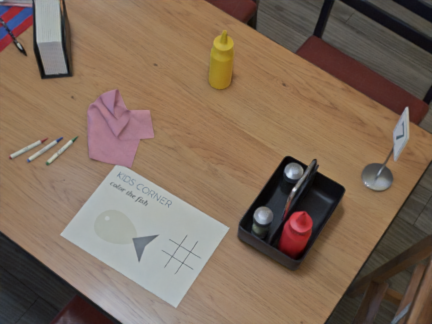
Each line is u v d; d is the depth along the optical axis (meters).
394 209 1.493
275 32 2.667
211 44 1.682
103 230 1.434
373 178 1.518
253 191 1.497
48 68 1.588
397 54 2.646
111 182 1.488
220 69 1.550
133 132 1.548
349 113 1.606
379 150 1.562
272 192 1.493
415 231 2.294
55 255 1.404
